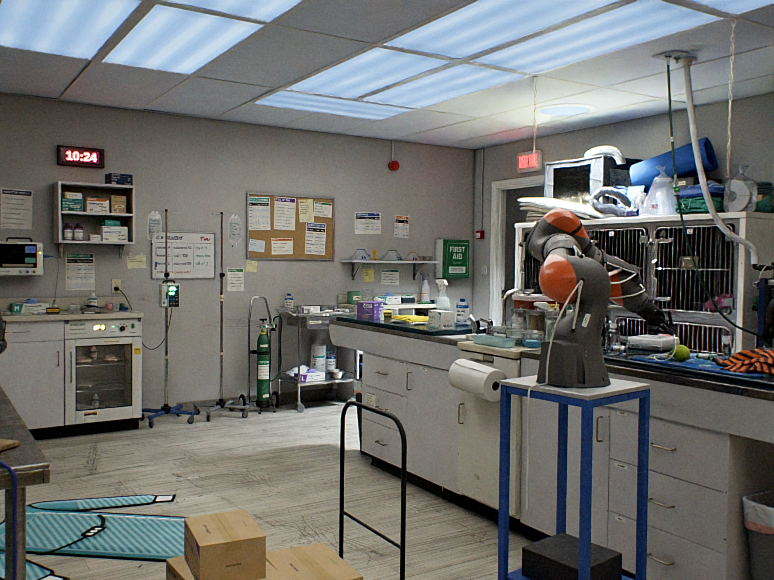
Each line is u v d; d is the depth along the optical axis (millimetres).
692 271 5318
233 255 6575
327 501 4125
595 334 2554
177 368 6352
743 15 3616
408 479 4515
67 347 5439
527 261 6208
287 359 6896
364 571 3213
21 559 1631
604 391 2450
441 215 7768
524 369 3538
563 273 2537
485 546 3510
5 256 5457
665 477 2892
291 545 3493
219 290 6520
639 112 5966
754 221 4550
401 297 7484
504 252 7753
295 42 4143
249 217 6627
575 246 2666
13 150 5628
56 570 3206
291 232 6851
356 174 7205
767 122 5237
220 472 4658
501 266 7721
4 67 4850
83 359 5510
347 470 4729
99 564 3268
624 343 5447
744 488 2727
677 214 5047
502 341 3662
